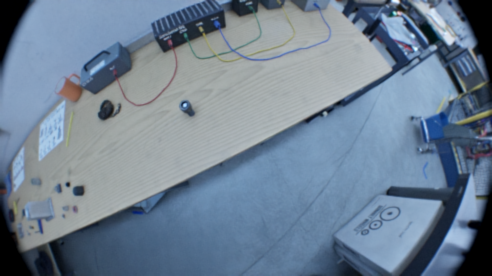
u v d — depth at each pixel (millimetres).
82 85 351
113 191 342
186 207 1121
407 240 498
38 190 319
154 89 419
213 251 1033
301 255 1017
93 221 315
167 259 999
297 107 403
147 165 363
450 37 732
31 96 298
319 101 409
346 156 1221
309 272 971
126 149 373
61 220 302
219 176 1186
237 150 375
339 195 1137
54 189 305
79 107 411
